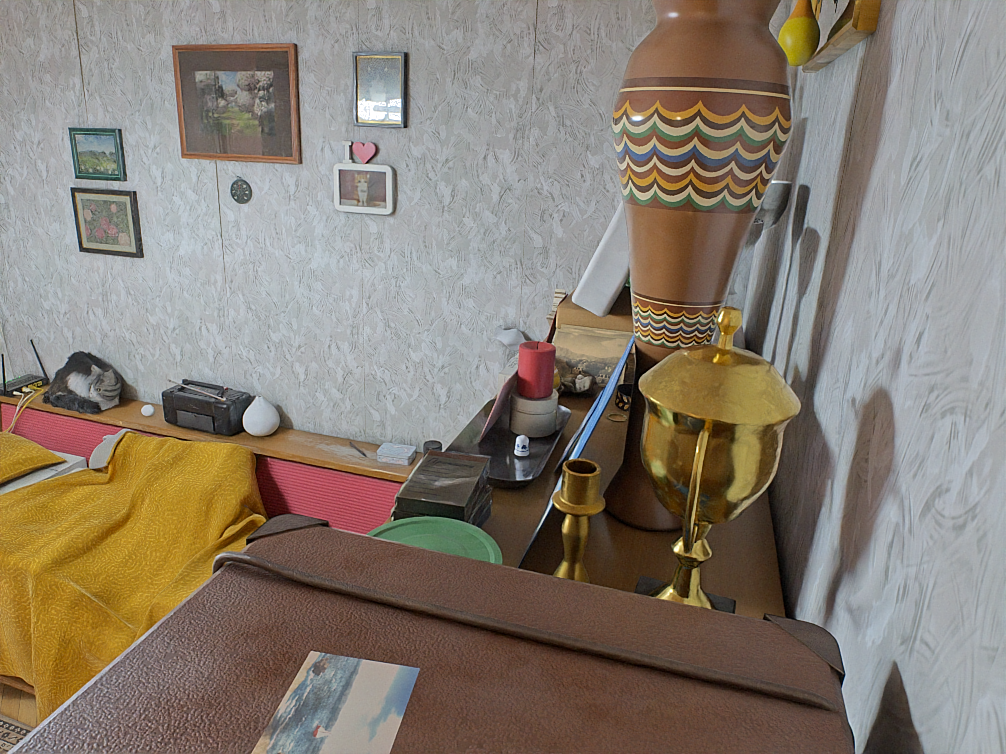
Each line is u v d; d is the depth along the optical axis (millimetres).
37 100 2353
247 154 2161
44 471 2382
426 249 2098
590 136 1856
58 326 2654
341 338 2285
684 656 338
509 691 312
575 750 282
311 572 390
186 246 2355
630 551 687
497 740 286
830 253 684
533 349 919
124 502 2201
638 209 631
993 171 310
